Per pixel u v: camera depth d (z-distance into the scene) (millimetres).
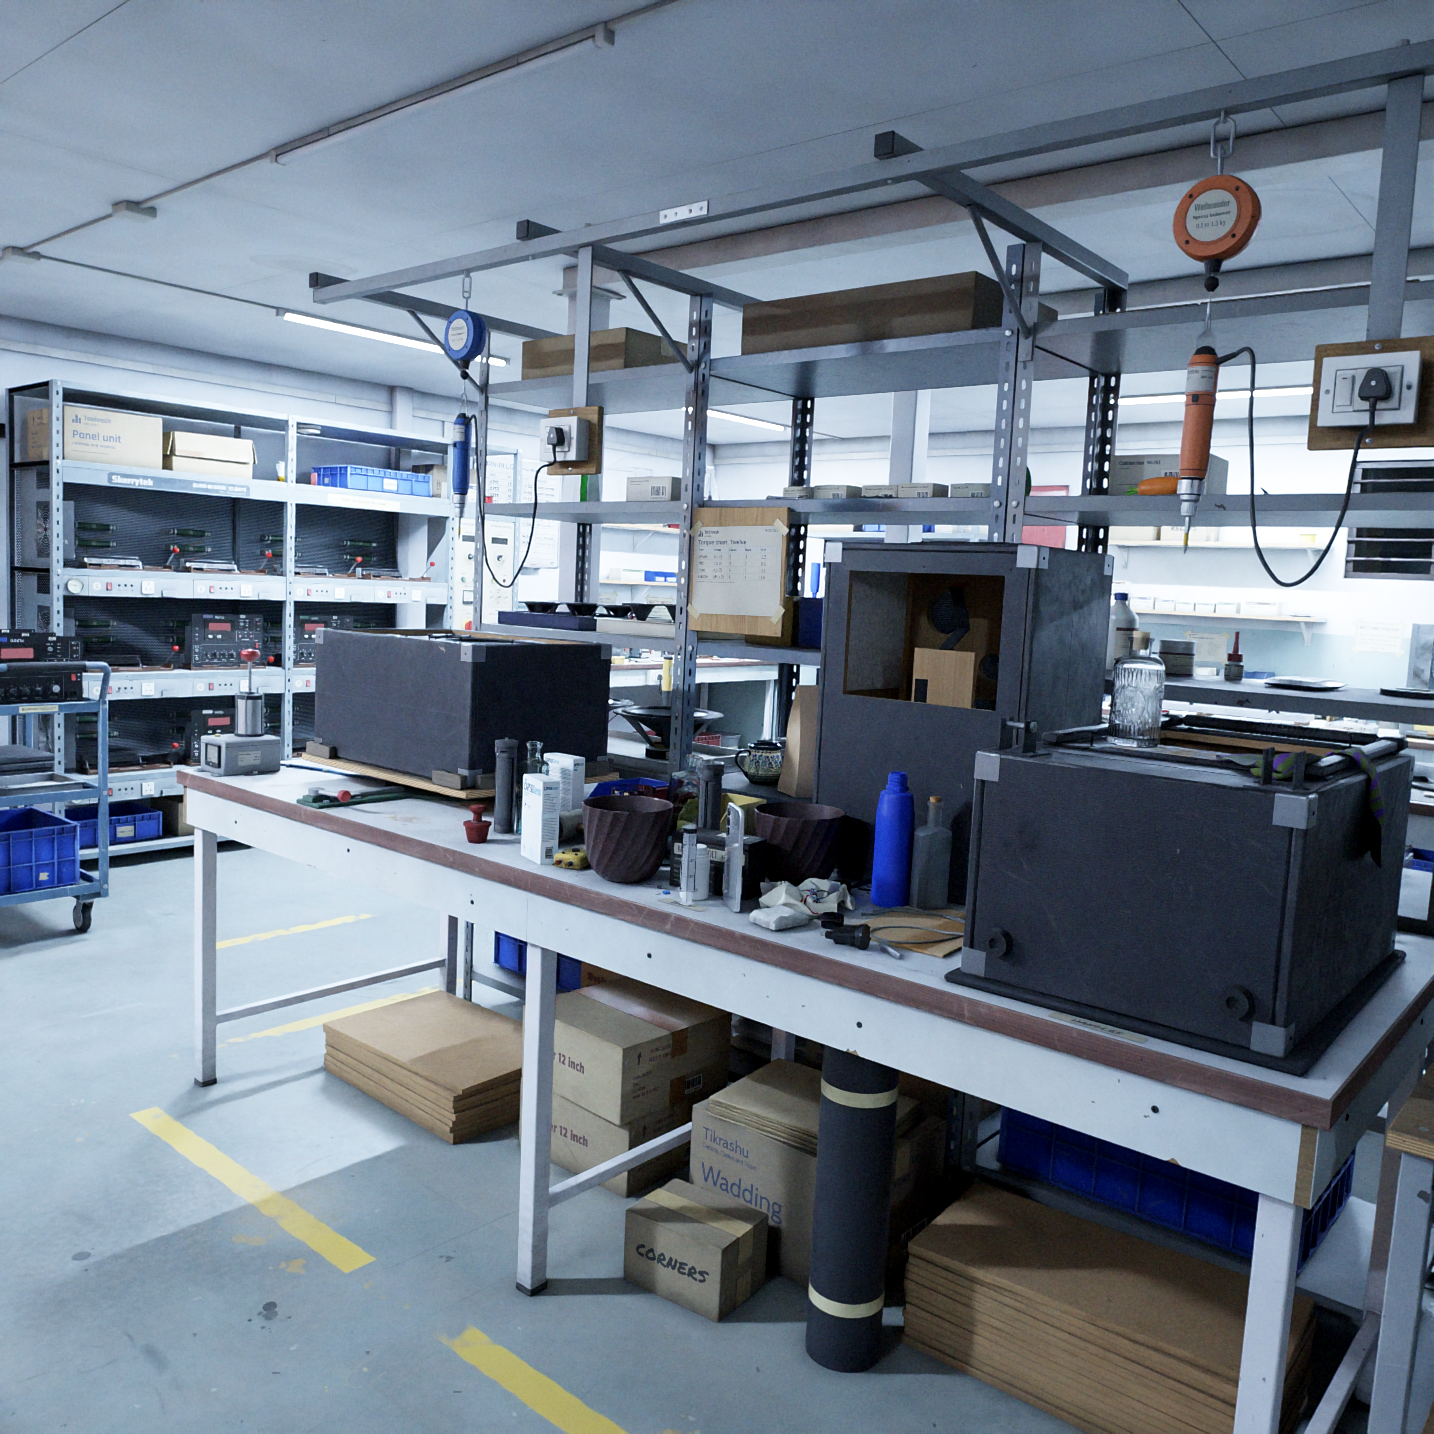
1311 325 2132
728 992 1805
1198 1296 1932
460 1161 2665
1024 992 1524
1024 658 1896
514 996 3477
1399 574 5742
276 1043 3273
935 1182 2394
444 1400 1885
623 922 1944
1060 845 1494
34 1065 3047
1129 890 1439
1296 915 1319
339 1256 2269
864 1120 1957
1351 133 2356
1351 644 5858
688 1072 2647
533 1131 2144
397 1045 2963
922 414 4242
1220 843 1367
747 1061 3008
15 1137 2664
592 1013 2684
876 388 3026
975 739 1959
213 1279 2174
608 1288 2211
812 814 2131
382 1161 2647
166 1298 2109
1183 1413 1781
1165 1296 1929
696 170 2871
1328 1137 1313
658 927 1877
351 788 2783
